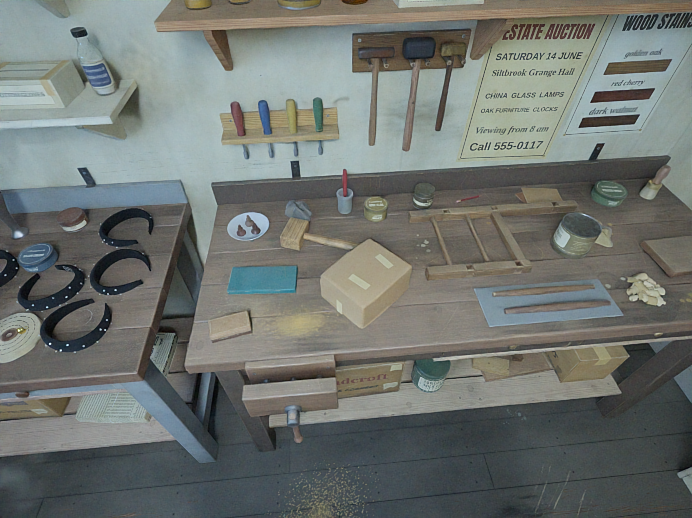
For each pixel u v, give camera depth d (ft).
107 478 5.164
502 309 3.487
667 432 5.504
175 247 4.036
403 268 3.411
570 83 3.900
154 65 3.440
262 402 3.015
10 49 3.247
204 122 3.871
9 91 3.002
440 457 5.305
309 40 3.403
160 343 5.554
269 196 4.535
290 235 3.961
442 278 3.733
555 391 5.263
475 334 3.332
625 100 4.078
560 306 3.420
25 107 3.099
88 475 5.191
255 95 3.718
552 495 4.983
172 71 3.490
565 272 3.806
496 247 4.050
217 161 4.211
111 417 4.843
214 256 3.997
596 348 4.976
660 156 4.672
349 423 5.629
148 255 3.936
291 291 3.631
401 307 3.534
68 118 3.001
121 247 4.008
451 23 3.405
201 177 4.343
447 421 5.636
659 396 5.863
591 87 3.952
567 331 3.344
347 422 5.639
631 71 3.848
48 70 3.069
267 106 3.634
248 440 5.480
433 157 4.424
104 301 3.529
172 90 3.613
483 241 4.113
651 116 4.284
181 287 5.713
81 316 3.417
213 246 4.097
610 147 4.544
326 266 3.887
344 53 3.509
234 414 5.734
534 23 3.453
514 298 3.571
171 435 4.849
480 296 3.590
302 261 3.937
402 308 3.526
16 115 3.038
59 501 4.986
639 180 4.835
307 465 5.251
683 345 4.286
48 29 3.166
